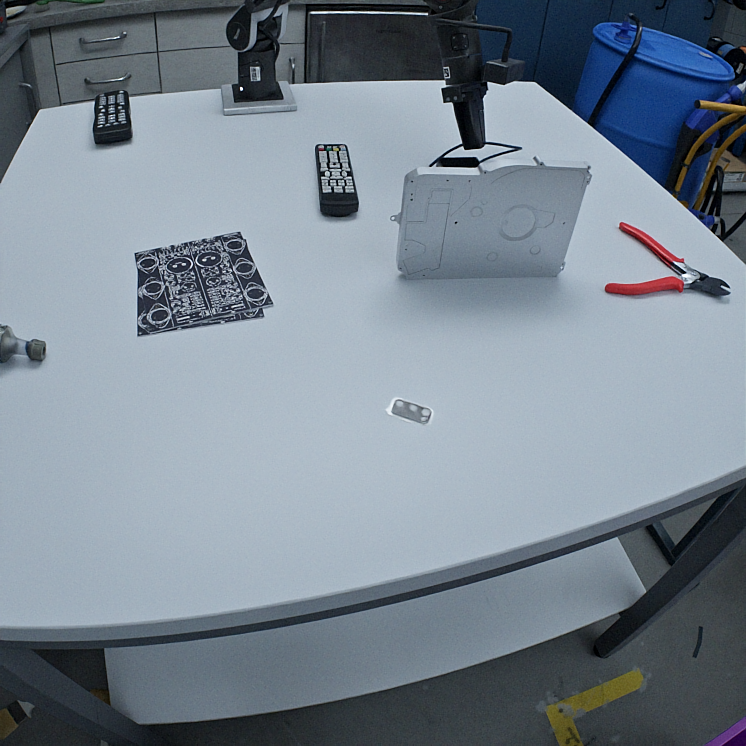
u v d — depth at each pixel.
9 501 0.409
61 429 0.473
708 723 0.972
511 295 0.670
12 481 0.424
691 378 0.588
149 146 0.888
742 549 1.353
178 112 0.995
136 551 0.399
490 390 0.557
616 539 1.135
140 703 0.800
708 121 1.584
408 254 0.653
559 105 1.172
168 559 0.398
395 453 0.493
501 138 1.006
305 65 1.983
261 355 0.567
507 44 0.737
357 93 1.113
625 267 0.736
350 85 1.145
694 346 0.628
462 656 0.937
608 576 1.069
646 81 1.622
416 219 0.625
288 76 1.967
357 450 0.492
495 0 2.016
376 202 0.801
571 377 0.578
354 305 0.635
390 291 0.658
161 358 0.551
